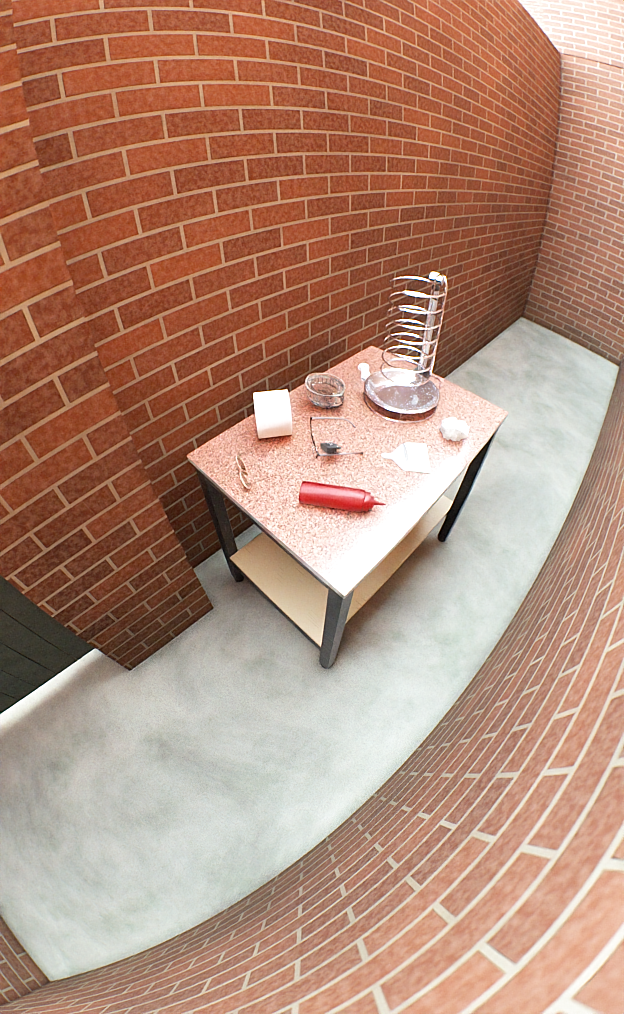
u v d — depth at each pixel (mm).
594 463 1690
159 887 776
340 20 583
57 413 666
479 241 1872
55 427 678
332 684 1306
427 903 245
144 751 1148
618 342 2599
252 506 942
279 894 619
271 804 1012
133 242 760
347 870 525
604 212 2001
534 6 1687
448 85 971
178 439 1219
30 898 640
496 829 298
